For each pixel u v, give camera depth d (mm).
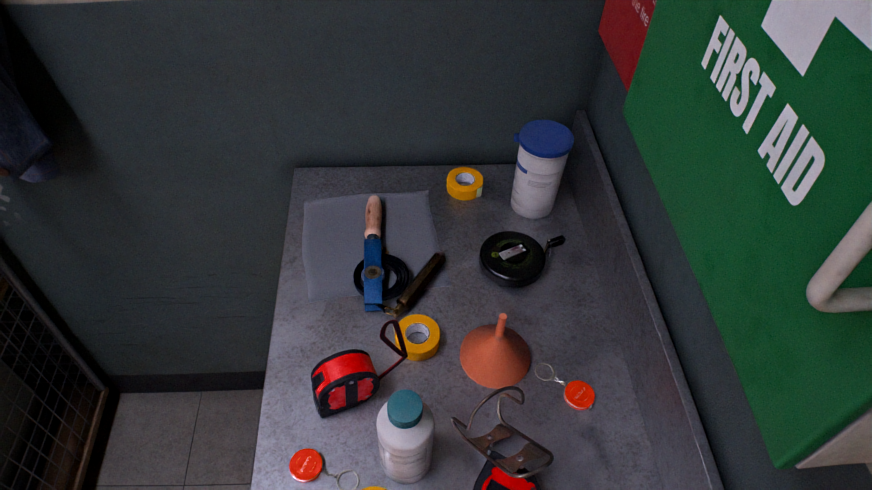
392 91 979
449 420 764
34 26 846
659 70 435
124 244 1222
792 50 282
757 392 322
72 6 828
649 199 783
